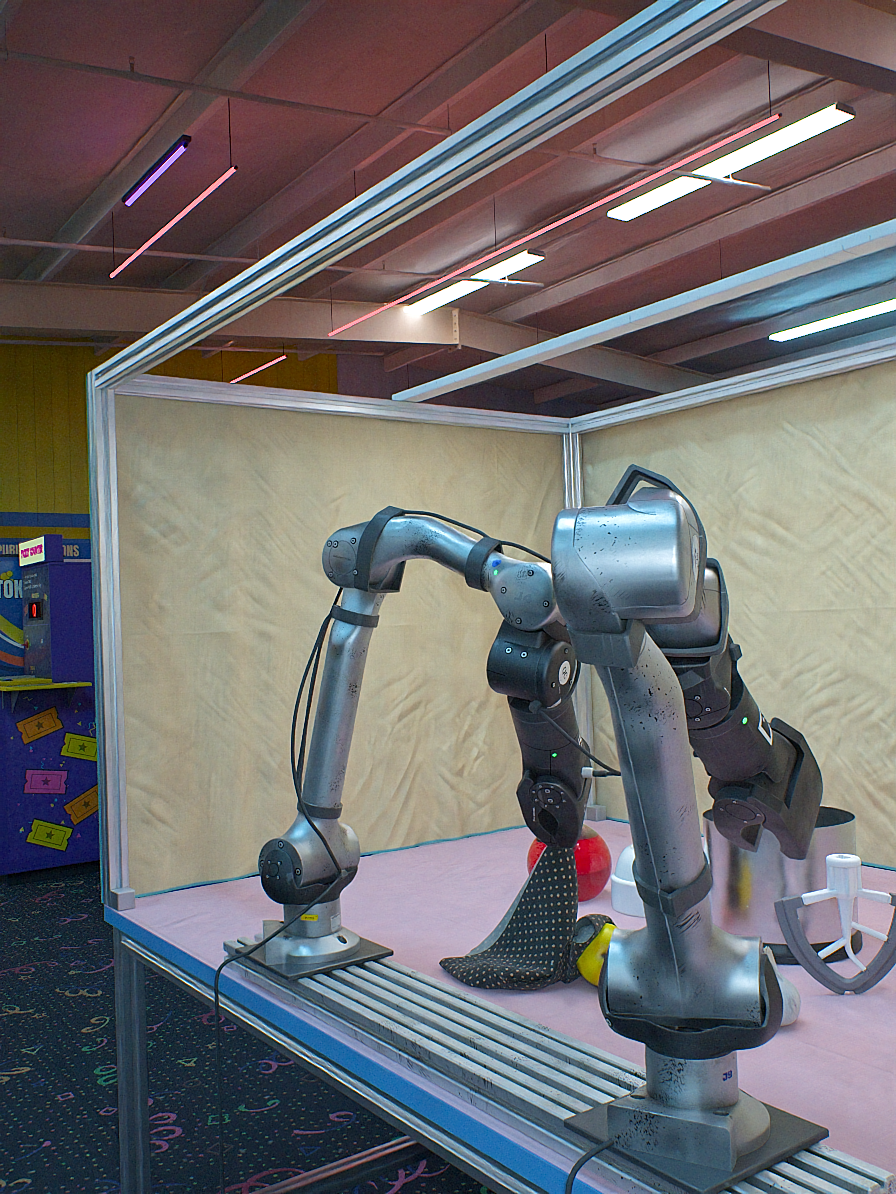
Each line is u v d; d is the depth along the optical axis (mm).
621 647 613
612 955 785
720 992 752
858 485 1711
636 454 2097
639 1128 752
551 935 1229
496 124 854
